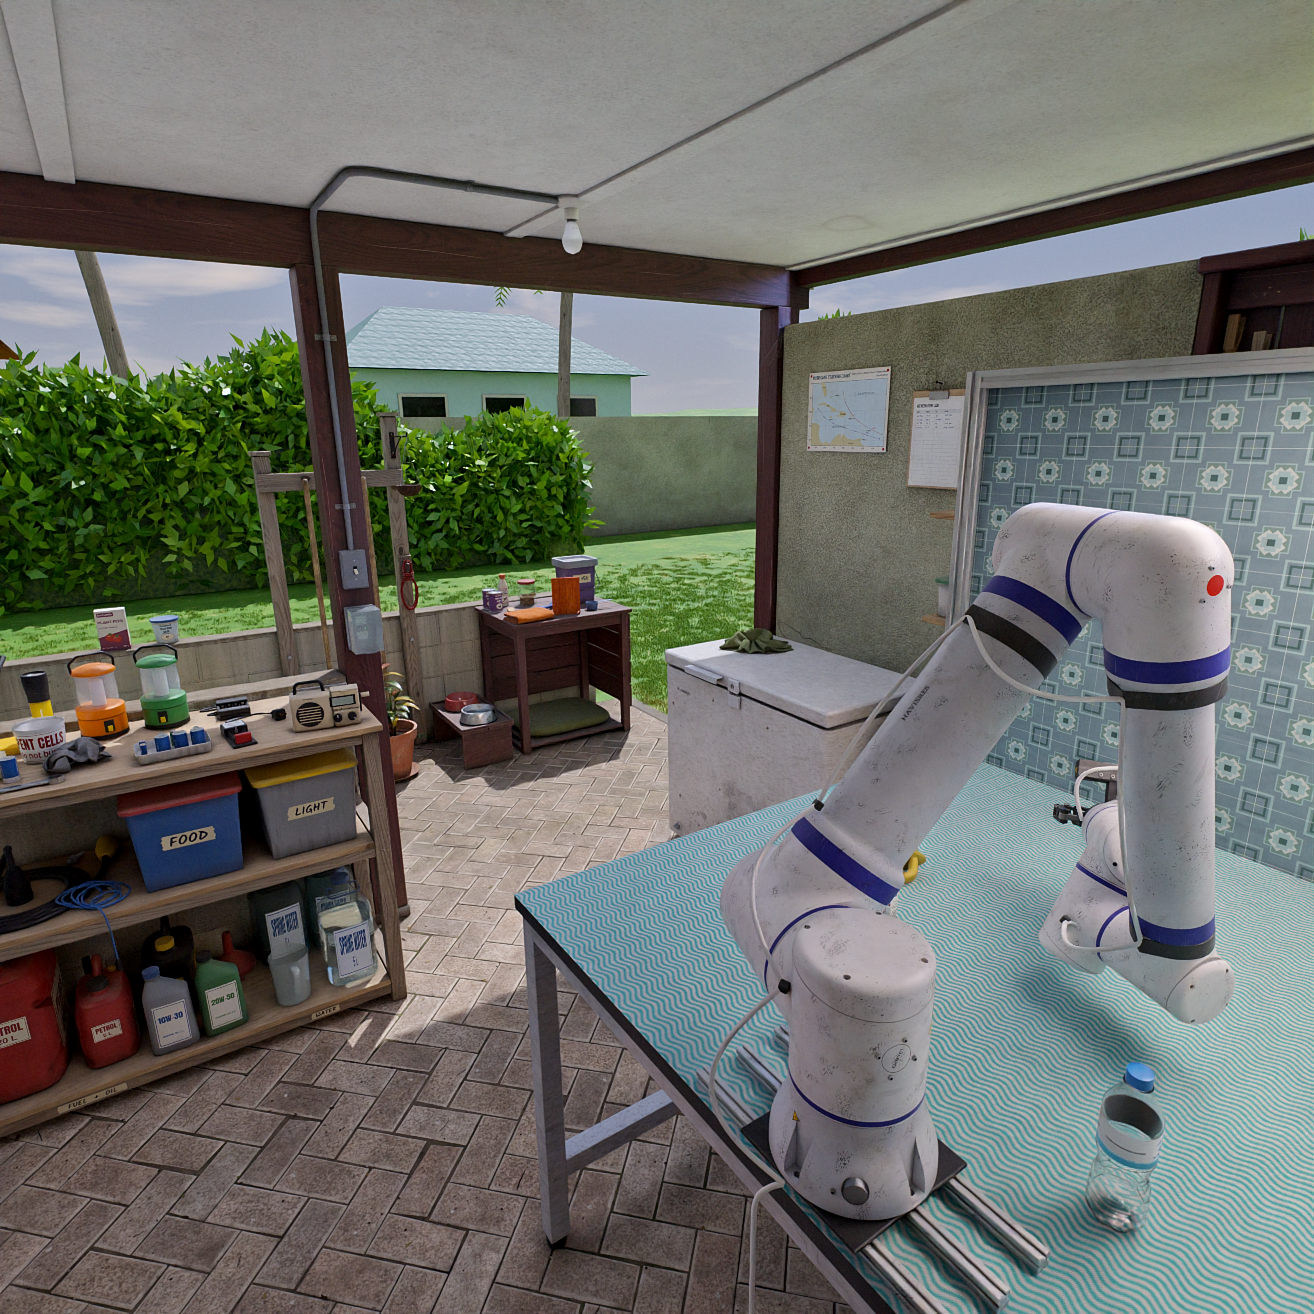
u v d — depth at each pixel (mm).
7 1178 1981
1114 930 1169
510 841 3556
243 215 2285
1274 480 1540
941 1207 945
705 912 1522
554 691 5147
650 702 5327
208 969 2272
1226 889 1577
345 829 2404
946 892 1577
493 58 1423
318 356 2455
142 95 1565
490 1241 1810
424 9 1256
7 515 7958
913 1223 912
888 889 1036
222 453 8877
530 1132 2086
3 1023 2041
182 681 3993
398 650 4547
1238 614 1626
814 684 2876
